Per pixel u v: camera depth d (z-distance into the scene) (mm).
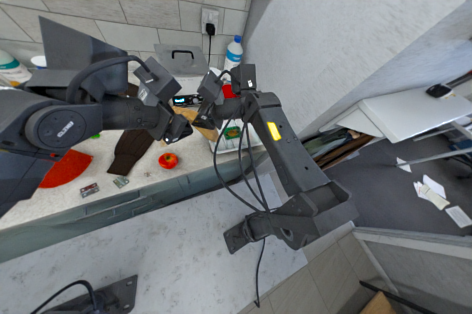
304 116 548
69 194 469
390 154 2411
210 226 551
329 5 406
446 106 621
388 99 544
